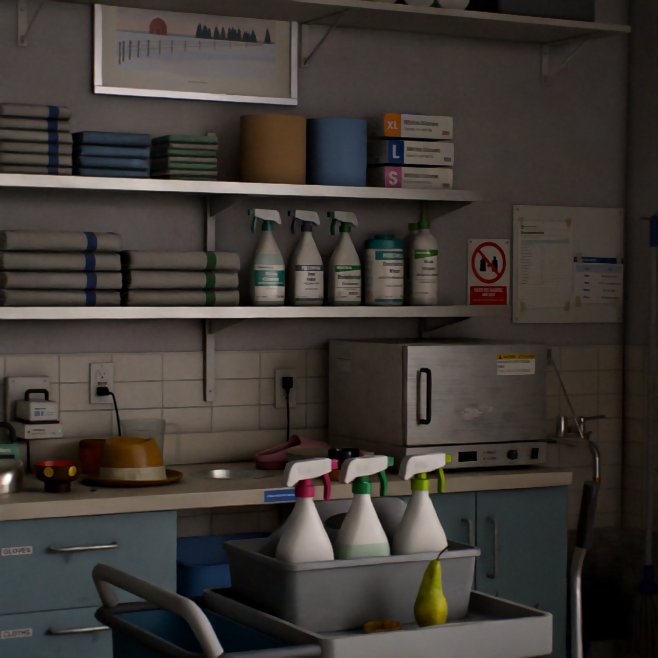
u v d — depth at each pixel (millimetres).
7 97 4634
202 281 4607
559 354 5518
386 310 4853
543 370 4841
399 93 5212
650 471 5373
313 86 5072
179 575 4409
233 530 4985
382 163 4951
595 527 5604
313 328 5095
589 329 5575
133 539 4193
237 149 4961
